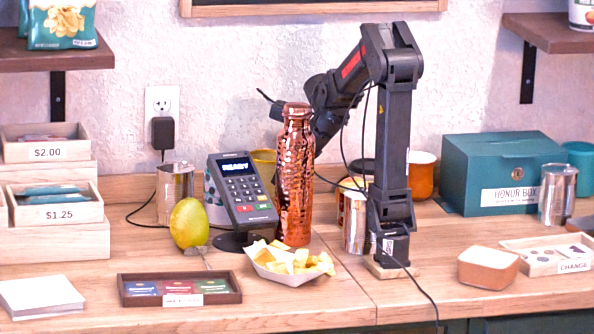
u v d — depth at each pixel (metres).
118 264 3.221
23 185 3.287
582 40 3.451
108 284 3.126
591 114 3.789
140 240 3.344
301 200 3.312
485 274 3.162
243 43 3.521
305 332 3.125
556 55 3.721
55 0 3.173
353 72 3.260
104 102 3.480
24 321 2.952
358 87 3.318
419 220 3.514
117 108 3.491
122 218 3.457
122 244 3.320
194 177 3.420
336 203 3.593
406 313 3.102
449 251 3.353
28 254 3.197
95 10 3.416
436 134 3.701
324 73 3.464
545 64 3.720
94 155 3.508
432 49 3.638
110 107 3.486
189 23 3.477
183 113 3.532
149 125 3.516
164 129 3.494
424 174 3.591
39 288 3.038
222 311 3.031
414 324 3.181
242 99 3.558
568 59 3.732
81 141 3.311
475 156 3.503
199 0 3.451
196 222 3.252
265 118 3.584
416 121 3.679
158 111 3.511
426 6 3.578
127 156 3.528
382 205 3.185
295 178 3.295
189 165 3.430
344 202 3.314
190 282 3.134
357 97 3.363
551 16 3.639
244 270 3.219
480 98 3.703
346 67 3.289
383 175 3.181
